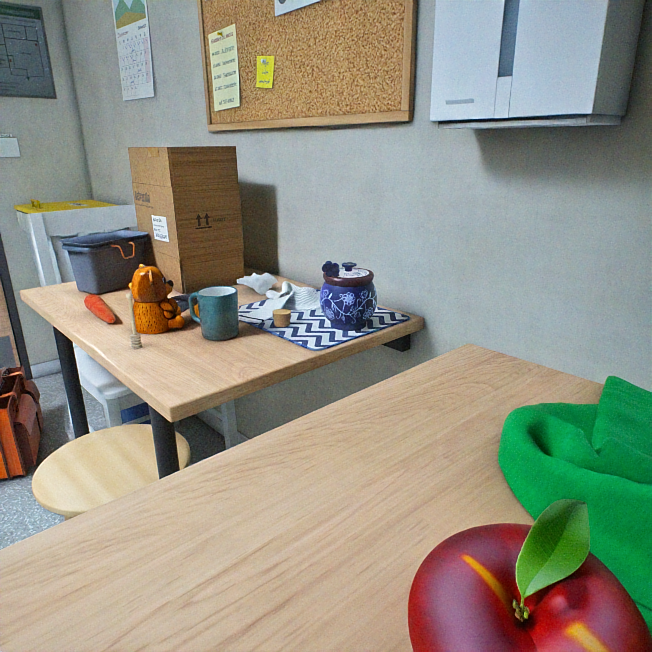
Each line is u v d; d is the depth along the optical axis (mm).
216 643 223
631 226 807
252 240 1612
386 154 1137
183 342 1024
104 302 1184
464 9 798
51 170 2460
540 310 952
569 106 718
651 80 744
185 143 1784
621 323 851
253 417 1875
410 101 1044
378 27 1062
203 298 998
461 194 1019
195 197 1305
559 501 196
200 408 807
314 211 1361
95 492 1046
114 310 1230
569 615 162
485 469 340
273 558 269
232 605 242
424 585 185
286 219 1458
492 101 799
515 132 910
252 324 1113
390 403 429
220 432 2095
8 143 2305
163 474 965
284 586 252
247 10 1358
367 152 1176
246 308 1222
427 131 1044
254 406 1850
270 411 1774
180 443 1215
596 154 820
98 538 284
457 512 301
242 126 1484
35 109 2357
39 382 2582
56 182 2486
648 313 817
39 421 2057
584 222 858
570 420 390
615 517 268
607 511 270
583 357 912
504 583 180
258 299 1306
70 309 1241
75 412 1423
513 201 942
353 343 1015
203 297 997
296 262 1470
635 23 722
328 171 1286
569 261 891
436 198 1065
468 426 392
